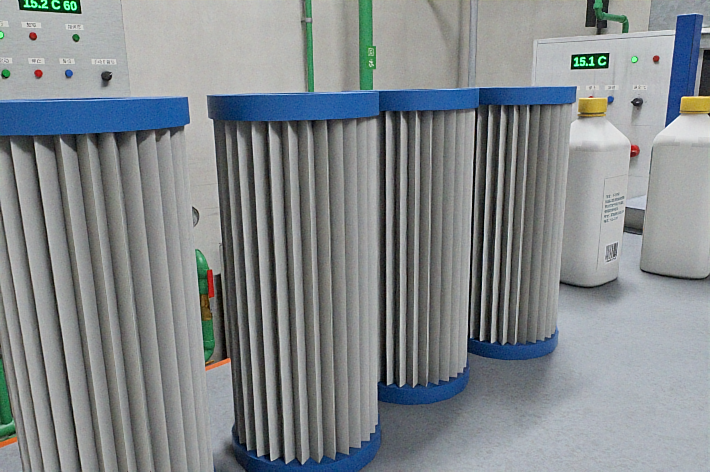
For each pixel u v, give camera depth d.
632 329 0.634
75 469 0.312
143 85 2.478
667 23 2.291
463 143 0.459
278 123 0.346
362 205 0.379
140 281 0.301
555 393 0.507
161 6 2.474
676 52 1.232
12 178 0.276
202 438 0.354
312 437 0.396
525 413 0.477
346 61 3.217
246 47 2.782
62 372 0.299
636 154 2.377
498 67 3.681
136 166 0.285
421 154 0.452
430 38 3.650
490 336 0.573
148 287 0.301
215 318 2.916
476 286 0.573
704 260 0.776
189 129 2.653
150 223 0.301
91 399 0.302
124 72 2.247
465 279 0.496
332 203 0.365
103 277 0.285
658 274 0.808
